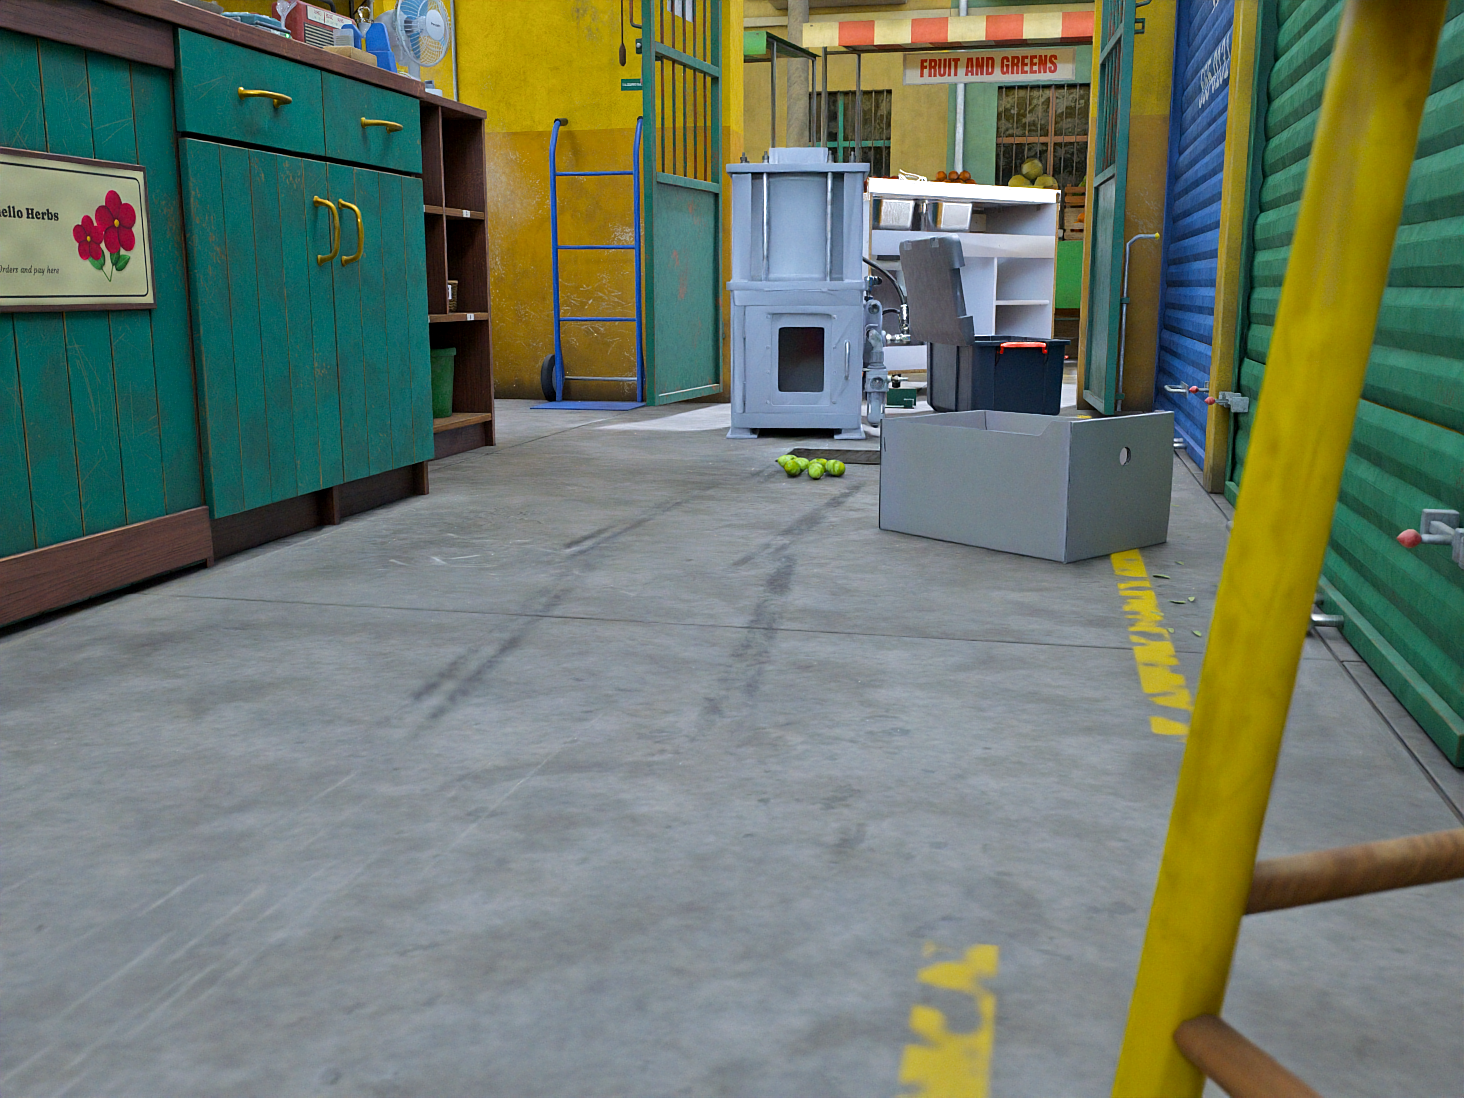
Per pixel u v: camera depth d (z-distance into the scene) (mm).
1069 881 1095
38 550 1905
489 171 5655
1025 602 2064
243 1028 878
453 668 1707
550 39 5495
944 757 1384
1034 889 1080
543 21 5488
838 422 4270
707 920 1027
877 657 1757
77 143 1963
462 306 4034
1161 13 4980
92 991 924
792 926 1018
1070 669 1702
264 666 1716
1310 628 1848
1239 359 3074
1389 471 1734
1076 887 1084
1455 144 1569
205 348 2252
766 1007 903
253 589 2154
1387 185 427
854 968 955
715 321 5463
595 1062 839
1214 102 4011
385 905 1052
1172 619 1958
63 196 1928
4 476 1852
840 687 1626
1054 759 1378
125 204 2058
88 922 1024
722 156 5430
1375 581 1771
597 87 5489
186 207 2203
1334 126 431
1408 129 424
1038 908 1047
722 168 5439
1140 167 5094
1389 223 432
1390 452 1711
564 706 1552
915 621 1947
